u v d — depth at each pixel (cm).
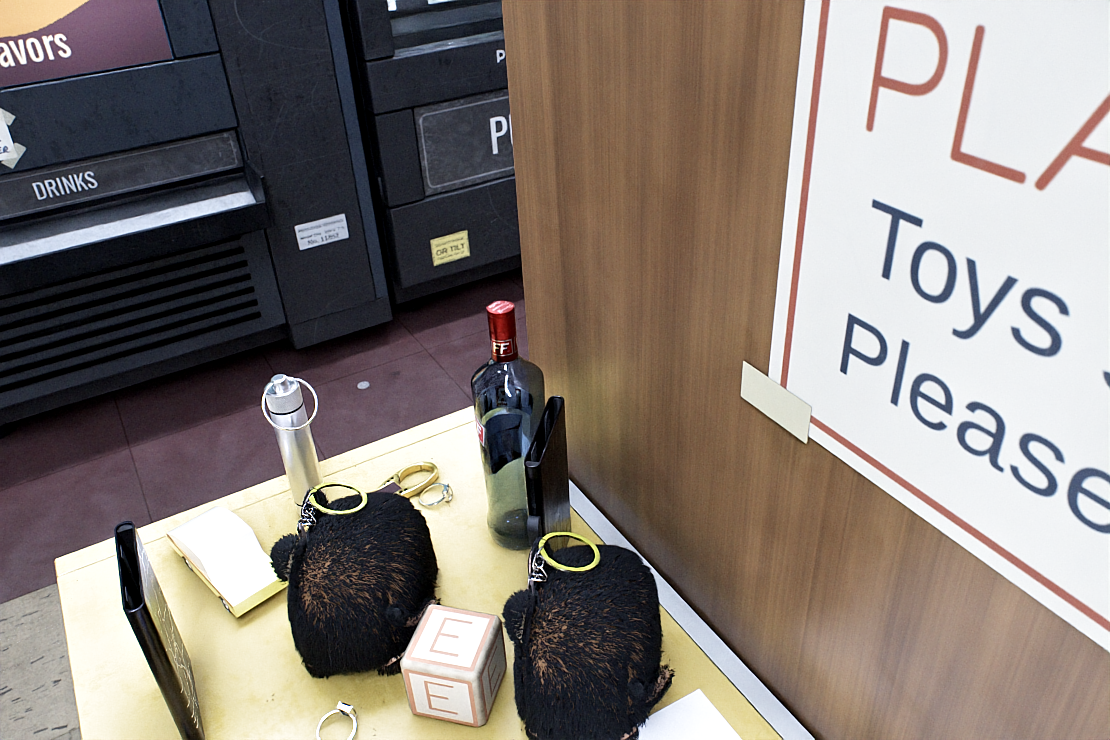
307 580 44.1
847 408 33.1
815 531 37.3
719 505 43.4
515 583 51.2
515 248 201.1
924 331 28.7
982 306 26.5
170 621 44.4
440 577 51.8
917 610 33.3
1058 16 21.9
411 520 47.7
